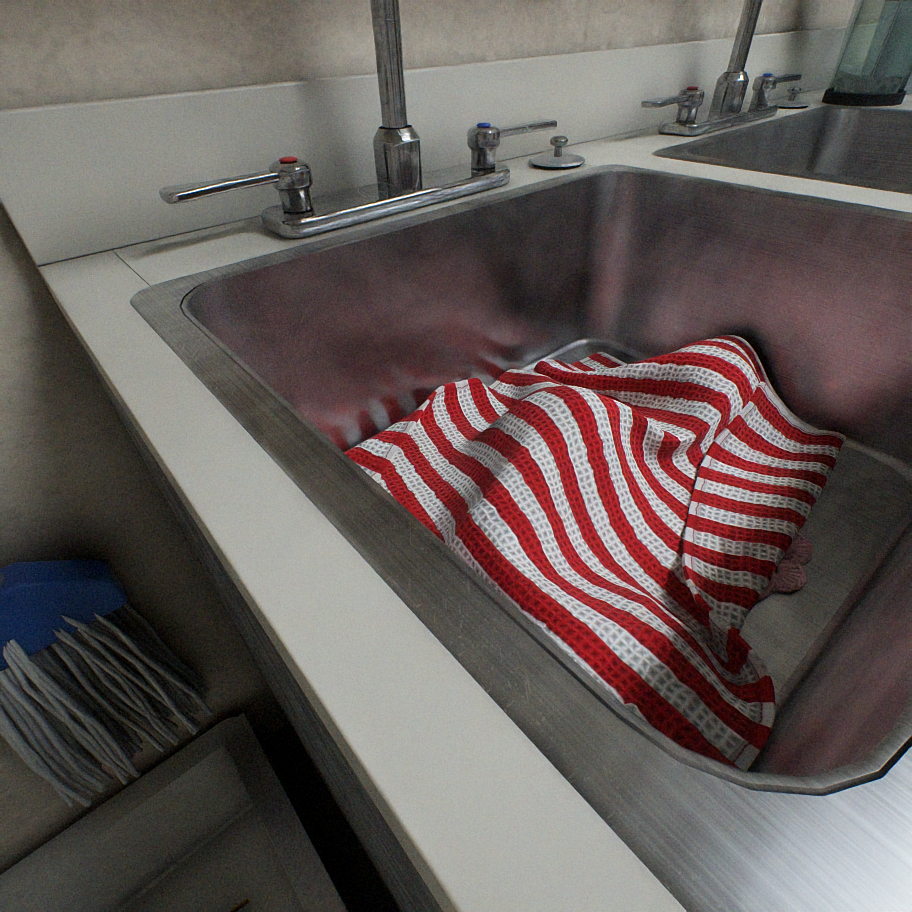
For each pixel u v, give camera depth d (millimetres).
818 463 432
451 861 100
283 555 160
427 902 148
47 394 425
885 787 106
